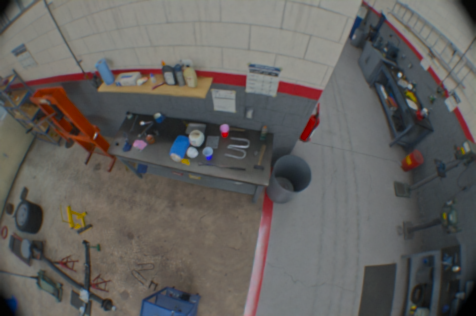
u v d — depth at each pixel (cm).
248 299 186.8
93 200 241.3
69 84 176.5
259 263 210.1
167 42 121.7
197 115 200.1
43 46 116.1
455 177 158.4
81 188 249.5
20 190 232.9
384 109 352.0
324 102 347.9
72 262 188.0
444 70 176.3
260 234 228.7
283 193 204.1
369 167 276.8
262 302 184.6
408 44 268.1
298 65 121.8
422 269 154.5
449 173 172.9
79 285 134.1
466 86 130.8
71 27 102.2
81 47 124.5
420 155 239.2
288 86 141.7
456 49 128.1
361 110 343.6
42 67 146.1
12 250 162.6
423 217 215.0
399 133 290.3
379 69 350.0
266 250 218.3
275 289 192.8
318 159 283.5
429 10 169.3
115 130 270.7
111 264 197.3
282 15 91.3
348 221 233.6
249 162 181.9
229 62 132.3
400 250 202.5
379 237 217.6
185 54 130.7
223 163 181.0
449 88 171.1
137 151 186.2
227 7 92.8
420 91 251.8
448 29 138.4
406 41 272.9
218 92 163.5
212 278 200.0
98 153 268.2
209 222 235.8
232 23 102.7
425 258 170.2
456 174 157.0
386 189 256.0
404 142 281.1
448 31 140.1
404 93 258.2
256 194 212.5
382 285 178.6
